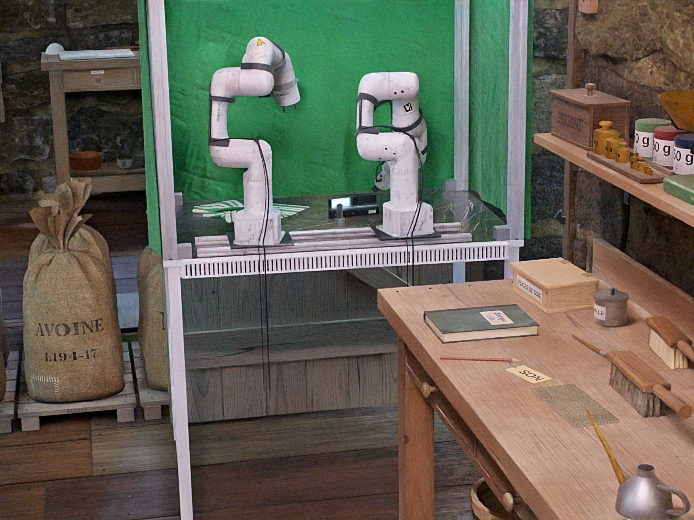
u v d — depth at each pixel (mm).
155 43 3577
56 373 4717
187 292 4610
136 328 5464
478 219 4122
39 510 4131
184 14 4273
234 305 4655
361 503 4133
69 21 7987
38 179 8198
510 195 3845
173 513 4089
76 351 4702
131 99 8195
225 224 4120
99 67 7587
